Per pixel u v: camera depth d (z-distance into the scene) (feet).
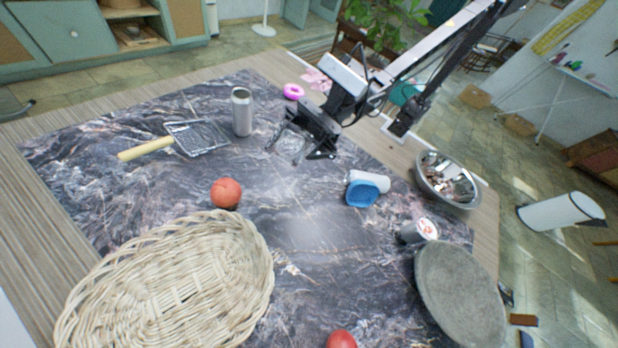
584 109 9.206
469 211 2.526
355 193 2.158
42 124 1.778
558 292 5.105
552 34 8.554
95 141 1.809
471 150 8.093
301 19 10.447
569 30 8.207
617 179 8.680
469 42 1.844
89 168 1.661
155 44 6.237
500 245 5.529
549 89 9.534
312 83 3.223
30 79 4.781
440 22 19.284
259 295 1.348
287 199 1.964
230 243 1.553
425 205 2.389
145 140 1.942
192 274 1.374
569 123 9.735
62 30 4.548
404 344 1.505
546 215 5.813
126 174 1.709
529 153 9.267
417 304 1.699
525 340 4.117
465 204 2.203
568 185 8.457
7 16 3.905
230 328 1.230
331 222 1.941
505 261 5.249
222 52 7.601
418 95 2.505
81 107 1.977
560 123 9.923
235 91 1.943
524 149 9.377
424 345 1.535
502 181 7.369
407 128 2.809
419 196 2.451
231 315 1.313
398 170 2.634
